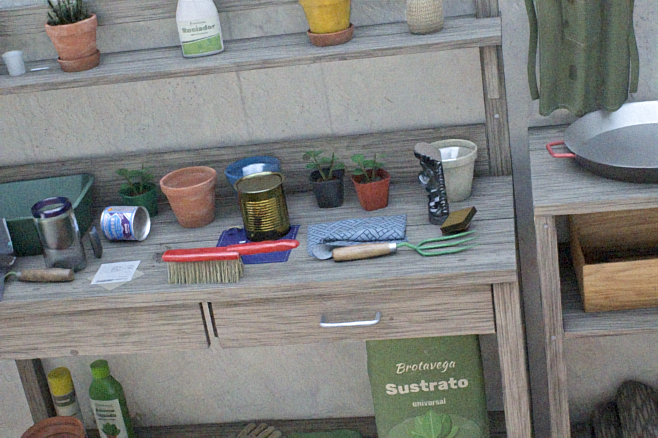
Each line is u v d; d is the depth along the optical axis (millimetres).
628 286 2294
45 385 2982
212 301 2241
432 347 2507
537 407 2846
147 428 3004
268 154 2582
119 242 2494
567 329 2282
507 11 2428
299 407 2938
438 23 2328
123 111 2643
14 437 3101
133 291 2266
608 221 2511
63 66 2460
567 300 2387
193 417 2995
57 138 2695
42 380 2966
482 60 2425
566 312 2342
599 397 2810
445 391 2551
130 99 2628
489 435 2623
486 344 2787
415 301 2204
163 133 2654
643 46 2423
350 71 2531
